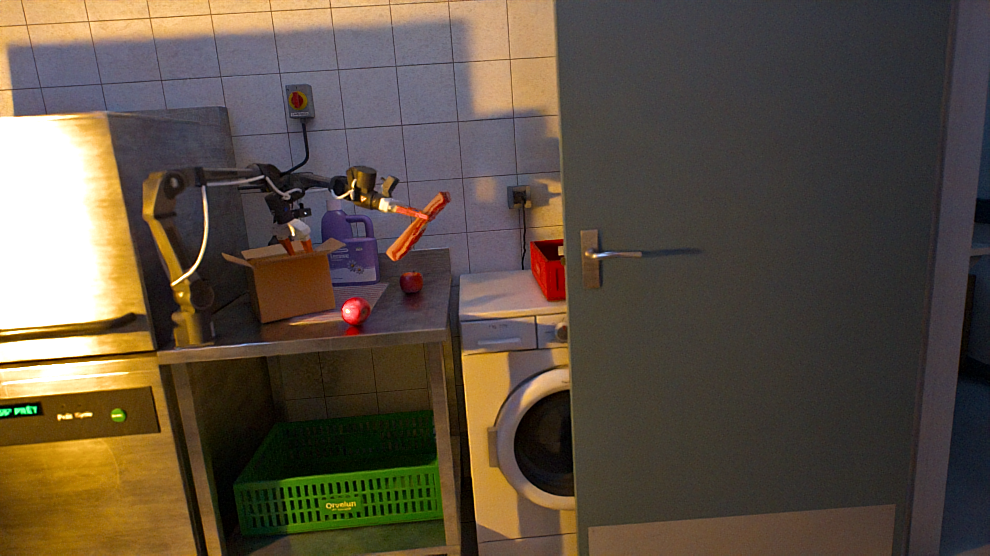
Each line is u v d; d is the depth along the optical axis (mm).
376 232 2177
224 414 1843
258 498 1876
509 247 2220
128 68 2009
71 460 1527
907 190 1501
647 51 1412
